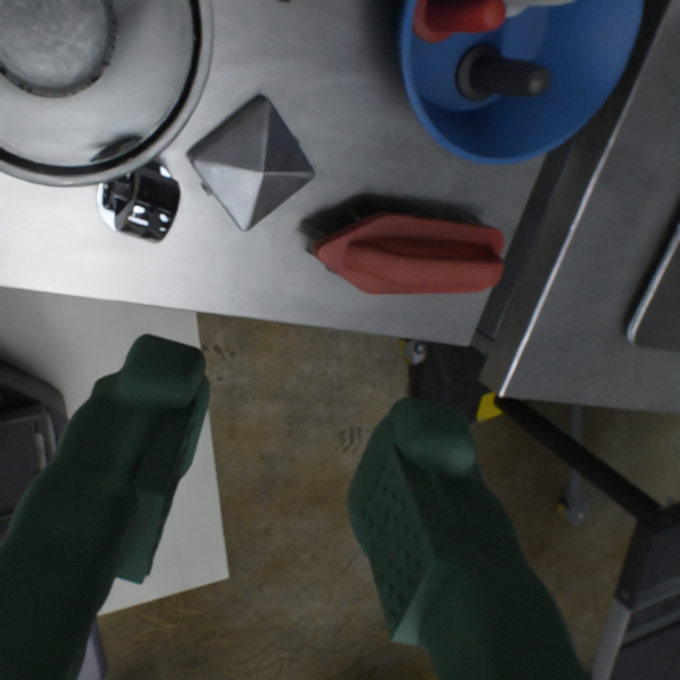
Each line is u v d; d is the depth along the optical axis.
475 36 0.542
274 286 0.589
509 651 0.104
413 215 0.556
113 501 0.111
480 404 1.782
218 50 0.499
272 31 0.504
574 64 0.540
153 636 1.940
